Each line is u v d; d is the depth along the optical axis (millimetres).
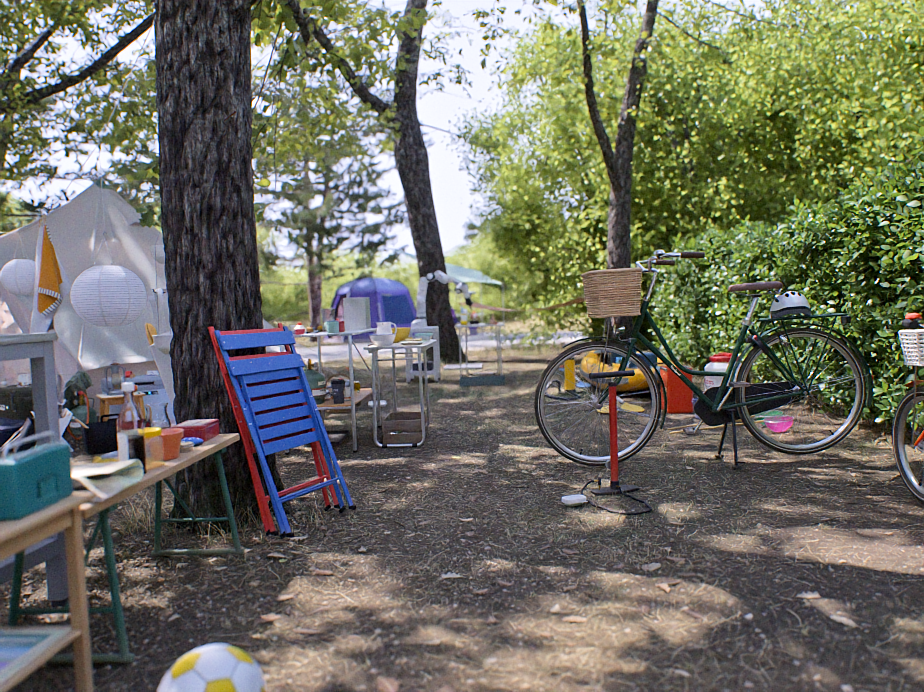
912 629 1886
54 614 2215
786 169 11260
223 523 2970
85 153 15997
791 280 5647
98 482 1846
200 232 2983
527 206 14575
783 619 1979
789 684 1648
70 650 1960
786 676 1677
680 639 1887
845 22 9109
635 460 4039
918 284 4044
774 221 9980
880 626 1915
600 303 3675
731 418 3814
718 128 11273
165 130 2999
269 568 2532
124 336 6568
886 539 2589
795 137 10479
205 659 1427
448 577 2364
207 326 3012
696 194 10525
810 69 10113
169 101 2959
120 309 3961
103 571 2560
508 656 1831
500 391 7595
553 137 12491
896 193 3948
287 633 2014
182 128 2970
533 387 7829
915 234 4122
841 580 2234
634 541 2669
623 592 2197
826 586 2191
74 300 3928
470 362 11833
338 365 12254
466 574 2409
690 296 8137
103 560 2700
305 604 2210
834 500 3108
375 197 20996
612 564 2448
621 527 2848
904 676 1665
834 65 10412
